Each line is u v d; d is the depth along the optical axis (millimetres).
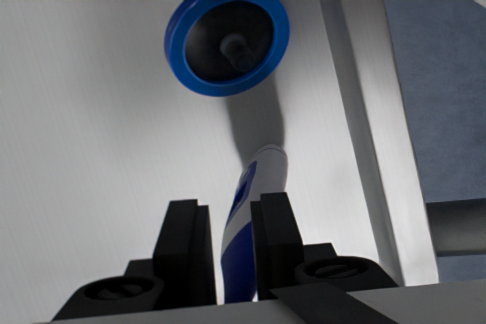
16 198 242
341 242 261
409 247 252
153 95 239
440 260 1285
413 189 246
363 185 256
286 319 73
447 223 304
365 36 231
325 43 242
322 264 119
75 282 252
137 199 247
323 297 78
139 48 235
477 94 1218
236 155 248
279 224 130
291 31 240
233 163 248
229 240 179
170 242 121
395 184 245
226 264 169
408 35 1178
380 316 67
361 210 259
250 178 210
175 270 115
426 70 1196
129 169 244
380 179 245
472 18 1184
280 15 227
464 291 82
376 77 235
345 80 245
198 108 242
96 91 236
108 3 230
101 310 100
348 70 244
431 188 1249
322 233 259
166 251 116
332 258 120
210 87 229
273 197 149
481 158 1247
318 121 249
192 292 118
